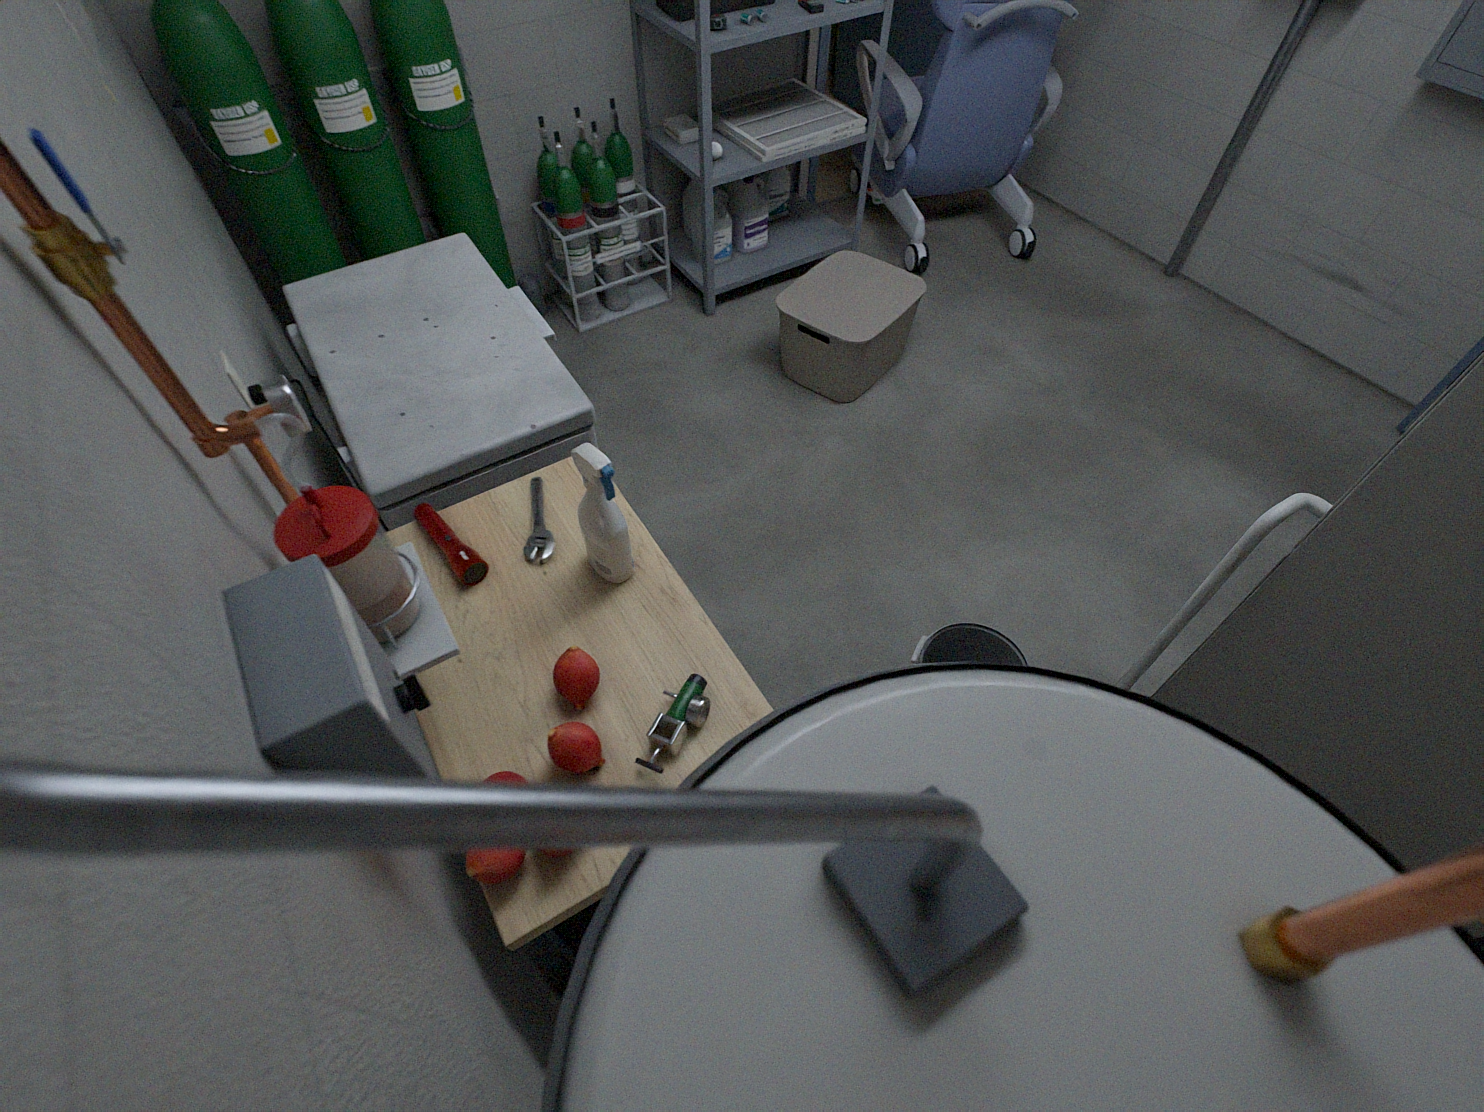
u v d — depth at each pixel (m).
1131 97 3.292
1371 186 2.708
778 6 2.655
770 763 0.465
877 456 2.732
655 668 1.191
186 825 0.160
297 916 0.511
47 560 0.414
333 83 2.223
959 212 3.763
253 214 2.382
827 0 2.686
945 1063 0.368
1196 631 2.268
